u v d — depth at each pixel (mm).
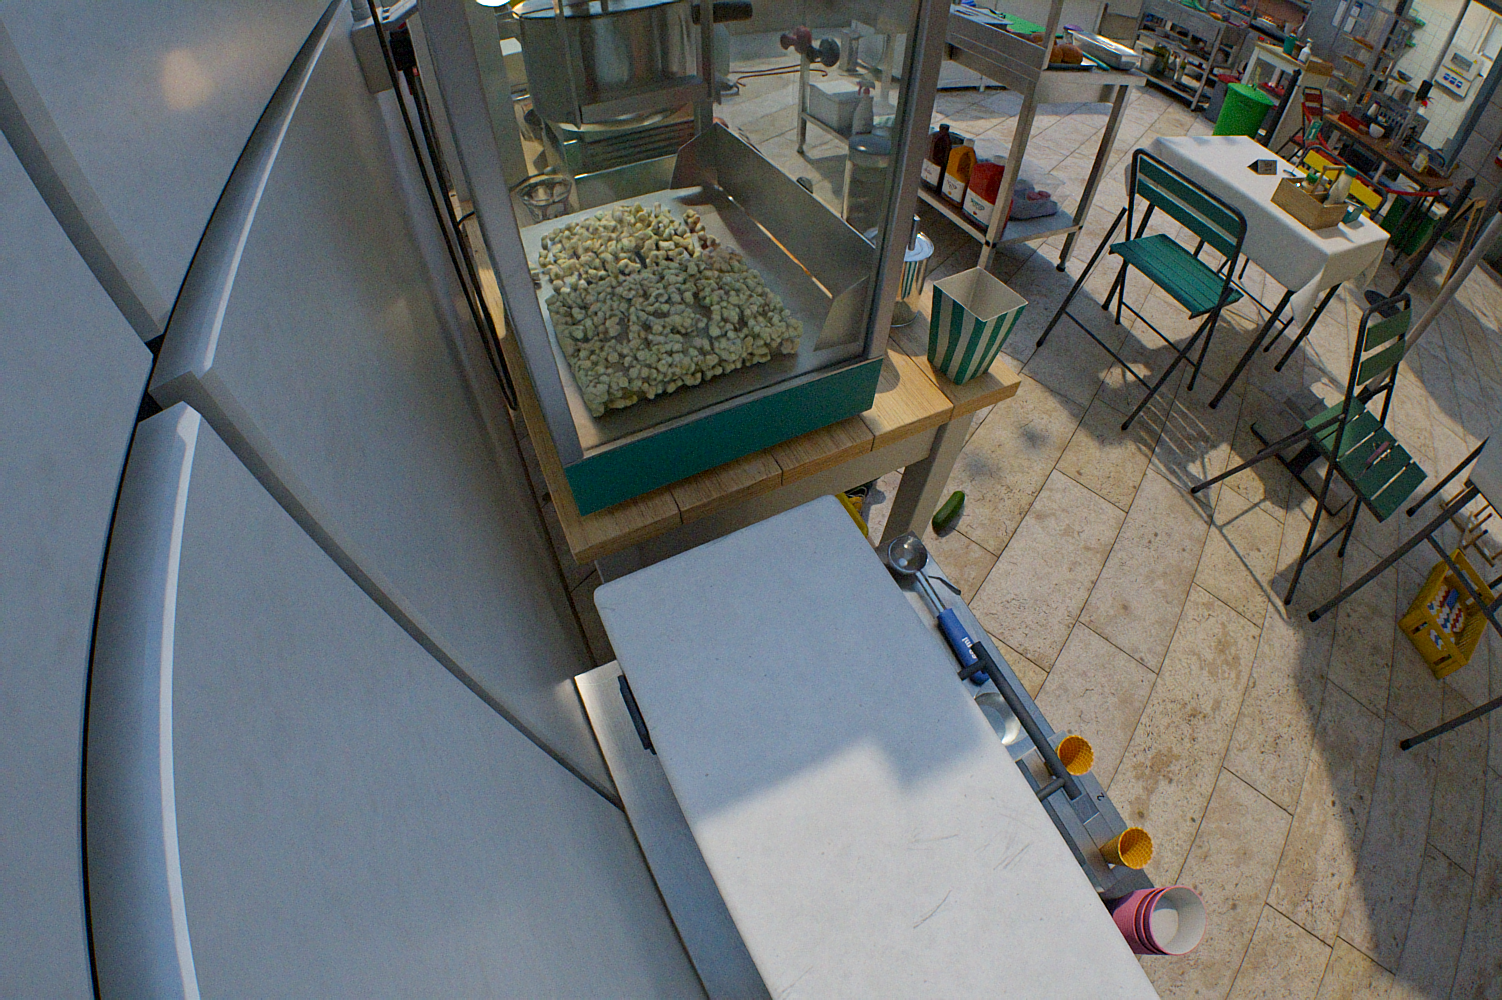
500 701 372
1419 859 991
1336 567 1533
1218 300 1525
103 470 86
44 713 57
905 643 539
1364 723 1236
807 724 499
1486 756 1106
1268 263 1484
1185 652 1406
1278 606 1467
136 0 108
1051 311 2217
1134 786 1221
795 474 756
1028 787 462
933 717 500
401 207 707
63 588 69
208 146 160
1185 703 1326
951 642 807
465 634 343
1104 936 385
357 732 161
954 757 479
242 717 108
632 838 666
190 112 147
